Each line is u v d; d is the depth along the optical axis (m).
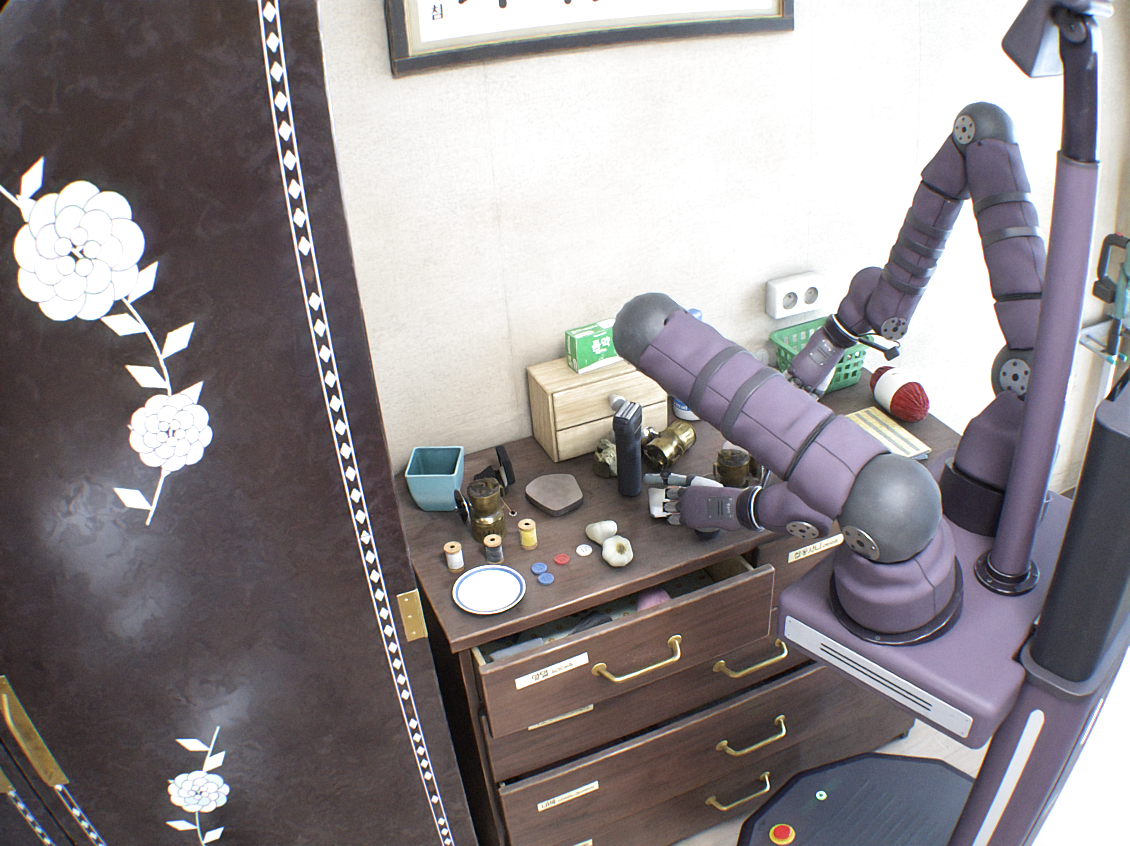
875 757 1.789
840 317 1.551
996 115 1.197
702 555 1.497
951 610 1.048
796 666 1.929
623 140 1.623
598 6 1.470
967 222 2.054
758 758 1.794
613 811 1.682
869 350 2.107
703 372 1.066
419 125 1.466
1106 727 2.029
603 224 1.687
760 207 1.805
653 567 1.480
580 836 1.725
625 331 1.128
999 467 1.188
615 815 1.692
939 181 1.297
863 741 1.996
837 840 1.626
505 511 1.626
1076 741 1.051
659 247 1.757
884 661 1.049
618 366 1.719
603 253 1.715
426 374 1.685
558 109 1.548
